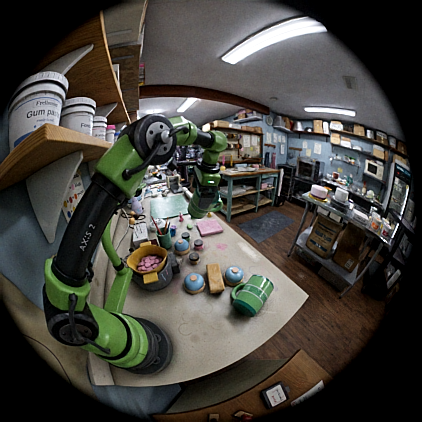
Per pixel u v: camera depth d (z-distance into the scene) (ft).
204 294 1.181
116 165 0.323
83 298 0.225
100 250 1.416
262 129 8.232
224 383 0.600
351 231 2.465
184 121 0.534
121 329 0.376
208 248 1.857
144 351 0.370
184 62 2.601
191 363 0.491
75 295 0.196
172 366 0.449
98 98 0.949
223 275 1.398
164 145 0.443
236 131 7.589
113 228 2.263
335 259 2.619
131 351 0.302
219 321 0.880
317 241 3.266
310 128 6.476
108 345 0.224
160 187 4.925
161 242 1.786
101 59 0.309
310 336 1.311
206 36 1.232
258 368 0.692
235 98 5.895
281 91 3.978
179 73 3.373
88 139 0.448
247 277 1.323
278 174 8.626
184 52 1.996
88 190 0.303
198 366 0.462
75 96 0.599
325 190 2.810
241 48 1.554
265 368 0.579
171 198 3.720
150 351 0.398
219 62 2.621
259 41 1.030
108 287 1.145
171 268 1.330
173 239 2.085
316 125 5.809
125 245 1.926
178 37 1.221
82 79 0.412
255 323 0.792
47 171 0.379
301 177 8.048
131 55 0.946
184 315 0.956
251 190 7.900
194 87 4.813
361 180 3.802
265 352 1.501
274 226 6.803
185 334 0.766
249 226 7.081
